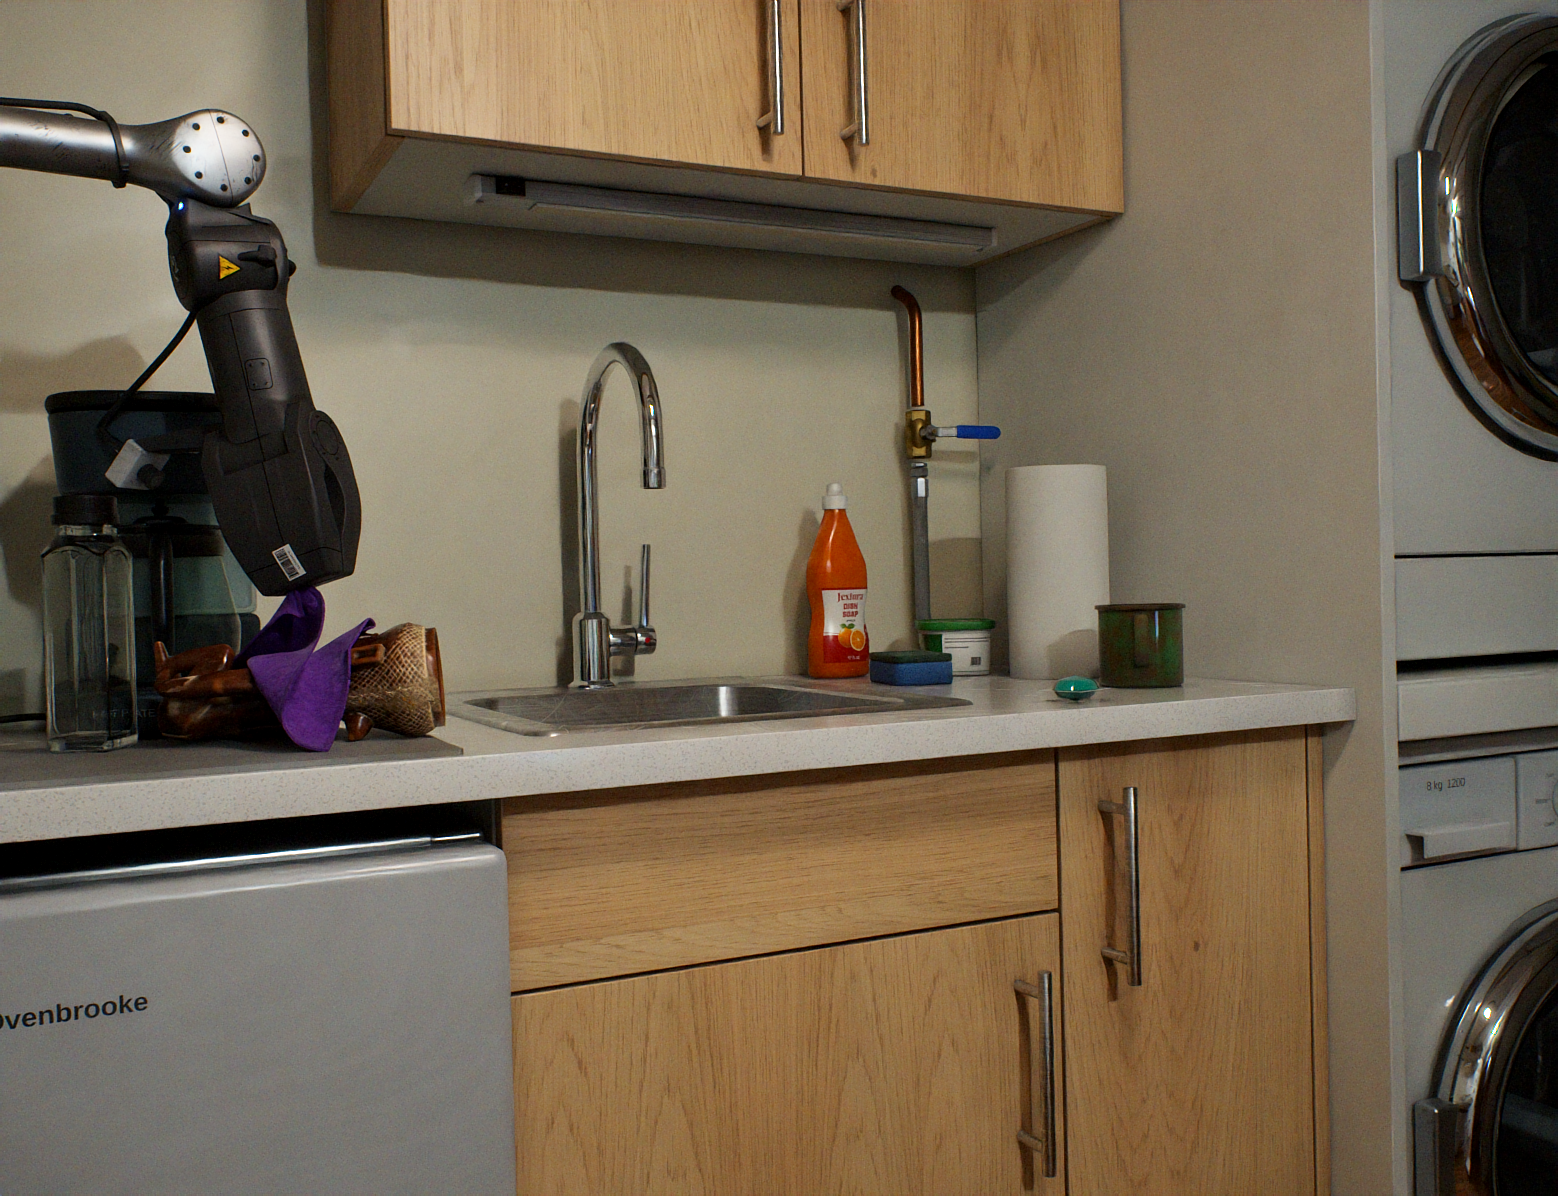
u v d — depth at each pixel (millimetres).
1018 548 1569
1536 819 1481
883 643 1814
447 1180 964
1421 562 1411
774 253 1745
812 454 1768
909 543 1831
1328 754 1374
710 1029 1093
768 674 1742
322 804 928
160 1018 885
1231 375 1472
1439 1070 1436
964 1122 1196
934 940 1182
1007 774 1214
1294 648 1408
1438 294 1387
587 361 1640
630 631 1572
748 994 1107
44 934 857
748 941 1107
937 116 1491
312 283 1505
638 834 1067
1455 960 1433
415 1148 954
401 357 1546
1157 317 1567
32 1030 854
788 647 1754
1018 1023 1220
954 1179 1191
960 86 1503
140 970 880
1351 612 1345
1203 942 1311
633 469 1664
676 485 1688
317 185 1508
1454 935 1433
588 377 1519
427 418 1559
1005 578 1832
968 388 1870
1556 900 1512
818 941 1134
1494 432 1467
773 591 1745
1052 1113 1181
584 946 1048
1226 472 1482
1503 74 1391
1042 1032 1181
